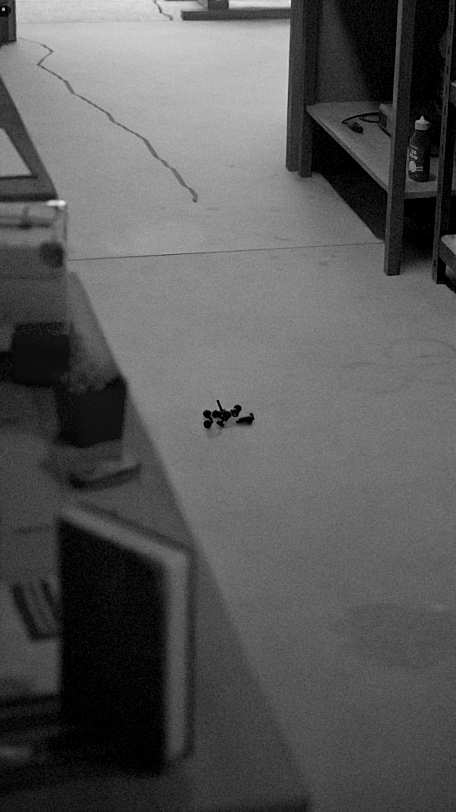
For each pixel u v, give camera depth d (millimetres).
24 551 1644
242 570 3196
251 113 5979
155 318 4271
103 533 1317
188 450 3629
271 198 5155
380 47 5332
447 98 4391
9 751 1356
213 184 5250
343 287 4523
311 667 2919
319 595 3130
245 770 1361
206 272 4574
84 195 5098
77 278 2300
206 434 3701
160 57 6624
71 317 2178
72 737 1381
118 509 1727
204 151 5551
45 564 1624
